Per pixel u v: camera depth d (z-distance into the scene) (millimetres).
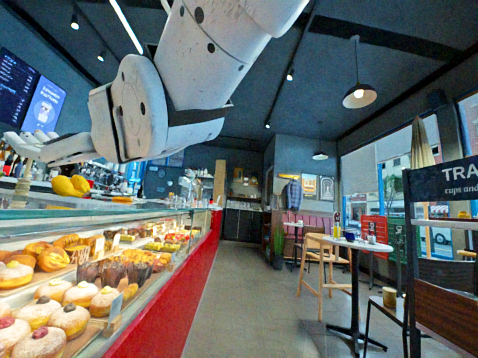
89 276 612
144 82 135
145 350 518
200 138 202
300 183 4624
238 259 3588
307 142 4828
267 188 5635
